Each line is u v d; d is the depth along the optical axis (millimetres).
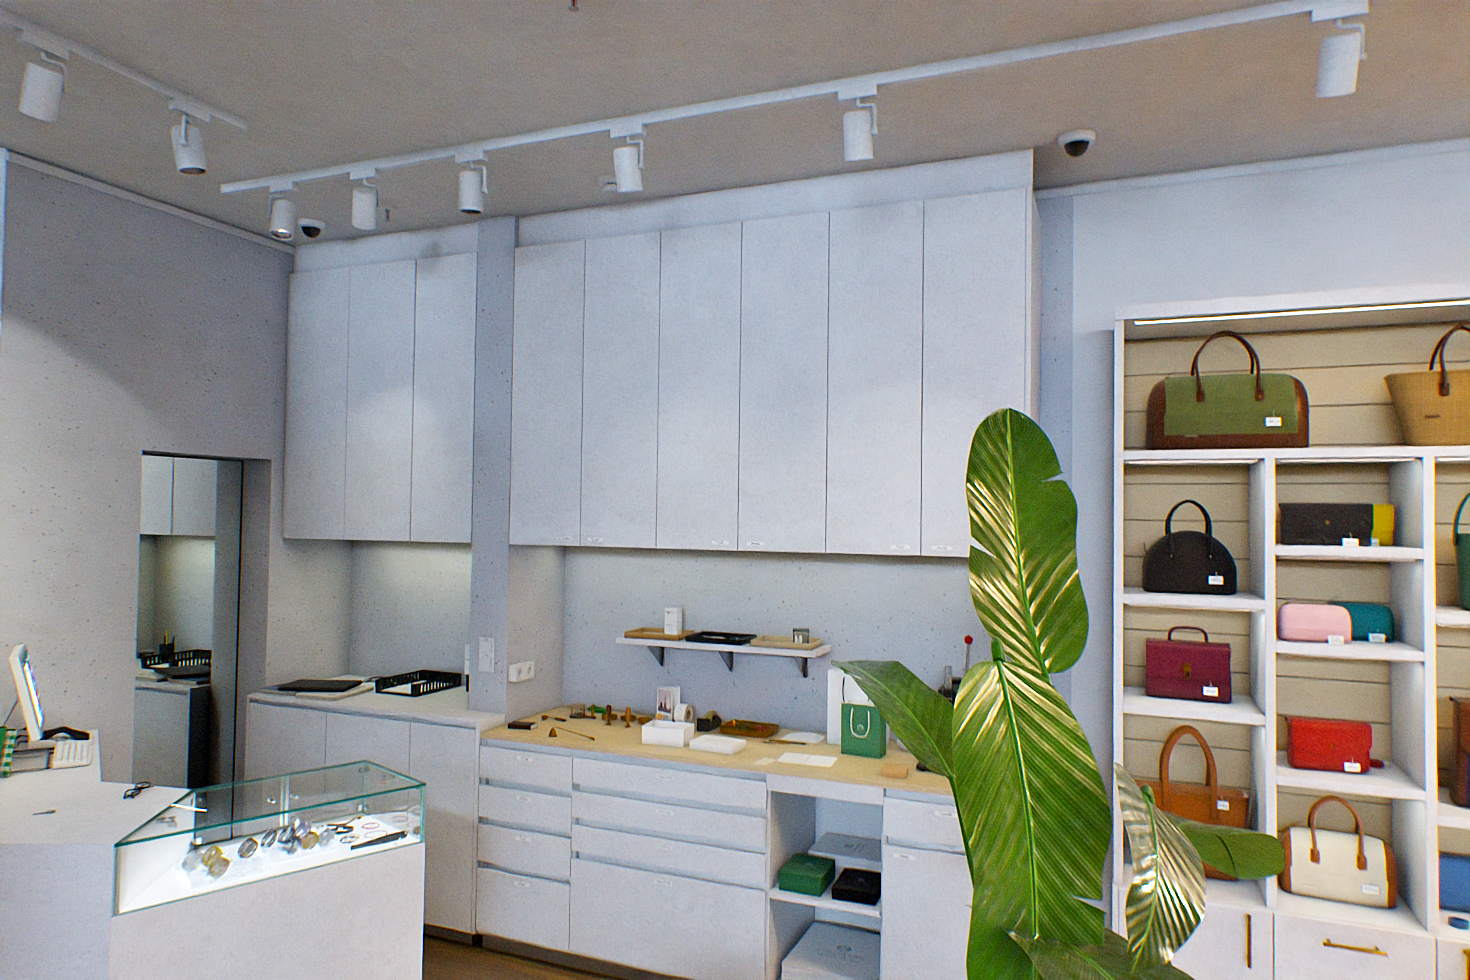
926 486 3494
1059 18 2536
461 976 3774
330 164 3669
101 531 3892
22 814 2776
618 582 4513
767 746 3829
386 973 3047
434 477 4369
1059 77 2871
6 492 3562
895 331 3556
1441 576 3259
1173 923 1057
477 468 4277
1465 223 3277
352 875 2975
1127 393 3658
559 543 4098
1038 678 1331
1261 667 3189
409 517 4415
